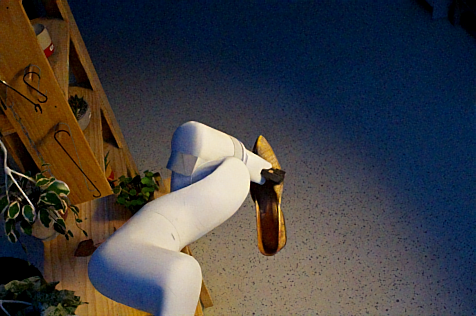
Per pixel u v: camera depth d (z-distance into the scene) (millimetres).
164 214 680
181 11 3661
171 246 659
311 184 2376
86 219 1486
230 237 2249
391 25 3142
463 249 1996
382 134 2514
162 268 570
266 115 2745
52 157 1530
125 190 1414
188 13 3623
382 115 2605
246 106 2821
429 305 1862
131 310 1256
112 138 2288
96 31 3687
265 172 981
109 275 581
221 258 2182
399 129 2518
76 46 1816
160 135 2776
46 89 1328
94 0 4061
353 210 2235
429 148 2400
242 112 2793
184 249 1360
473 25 3028
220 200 731
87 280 1338
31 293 939
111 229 1446
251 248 2192
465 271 1926
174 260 580
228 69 3079
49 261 1400
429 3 3054
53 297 916
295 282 2044
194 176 813
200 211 714
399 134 2495
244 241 2223
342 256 2088
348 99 2728
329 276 2035
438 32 3024
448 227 2083
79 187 1653
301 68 2973
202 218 717
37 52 1259
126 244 602
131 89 3107
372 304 1915
